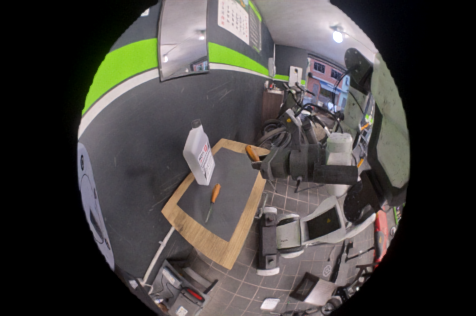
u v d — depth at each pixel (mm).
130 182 180
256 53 883
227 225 313
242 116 1069
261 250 543
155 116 251
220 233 289
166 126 317
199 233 281
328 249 477
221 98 625
